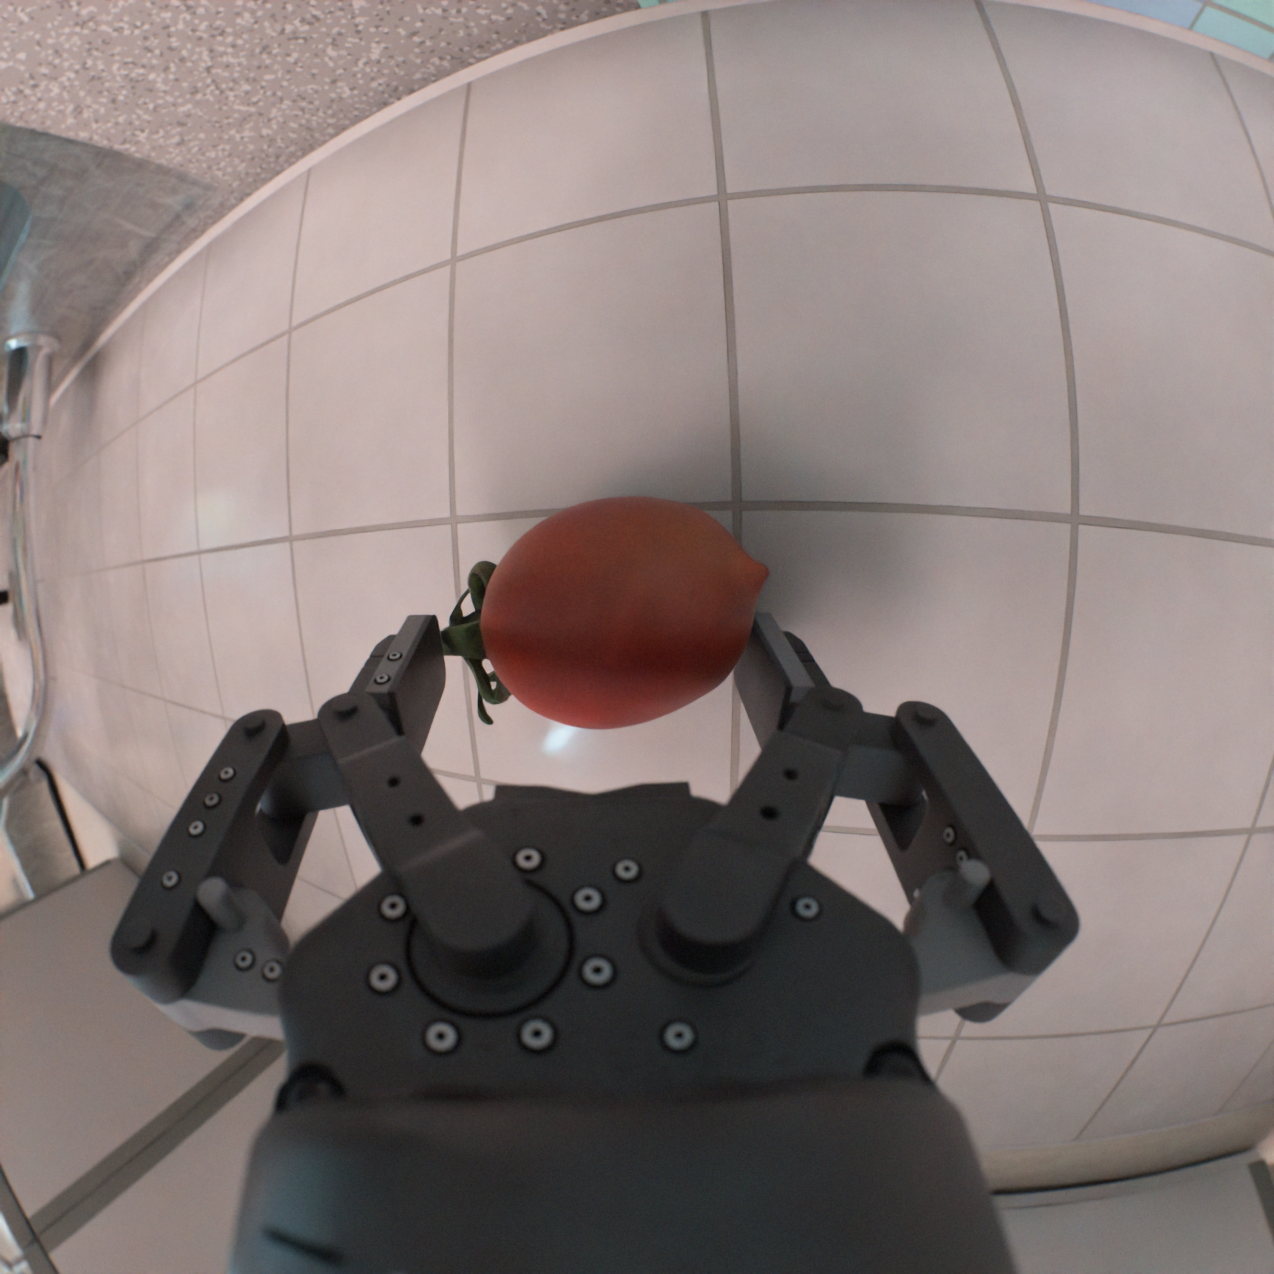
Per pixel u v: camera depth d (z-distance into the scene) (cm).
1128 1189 14.5
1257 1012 11.5
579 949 6.0
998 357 12.2
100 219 14.6
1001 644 13.9
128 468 27.6
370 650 21.5
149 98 9.2
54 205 11.5
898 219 12.1
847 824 16.6
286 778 9.0
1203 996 12.6
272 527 22.4
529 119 14.5
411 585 20.1
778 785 7.8
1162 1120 13.7
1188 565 11.3
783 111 12.1
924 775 9.0
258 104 12.6
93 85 6.8
